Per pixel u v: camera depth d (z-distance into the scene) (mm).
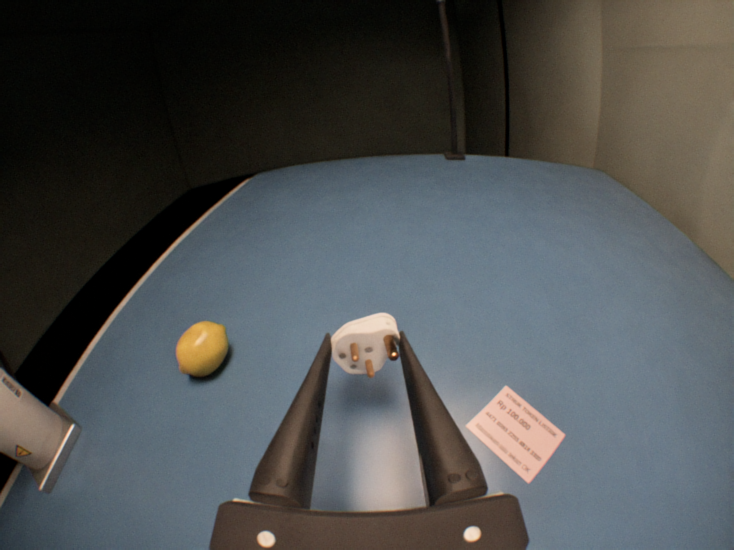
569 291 289
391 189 600
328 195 621
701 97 198
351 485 171
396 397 231
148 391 251
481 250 383
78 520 100
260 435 212
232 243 509
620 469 114
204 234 574
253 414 230
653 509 72
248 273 417
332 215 532
